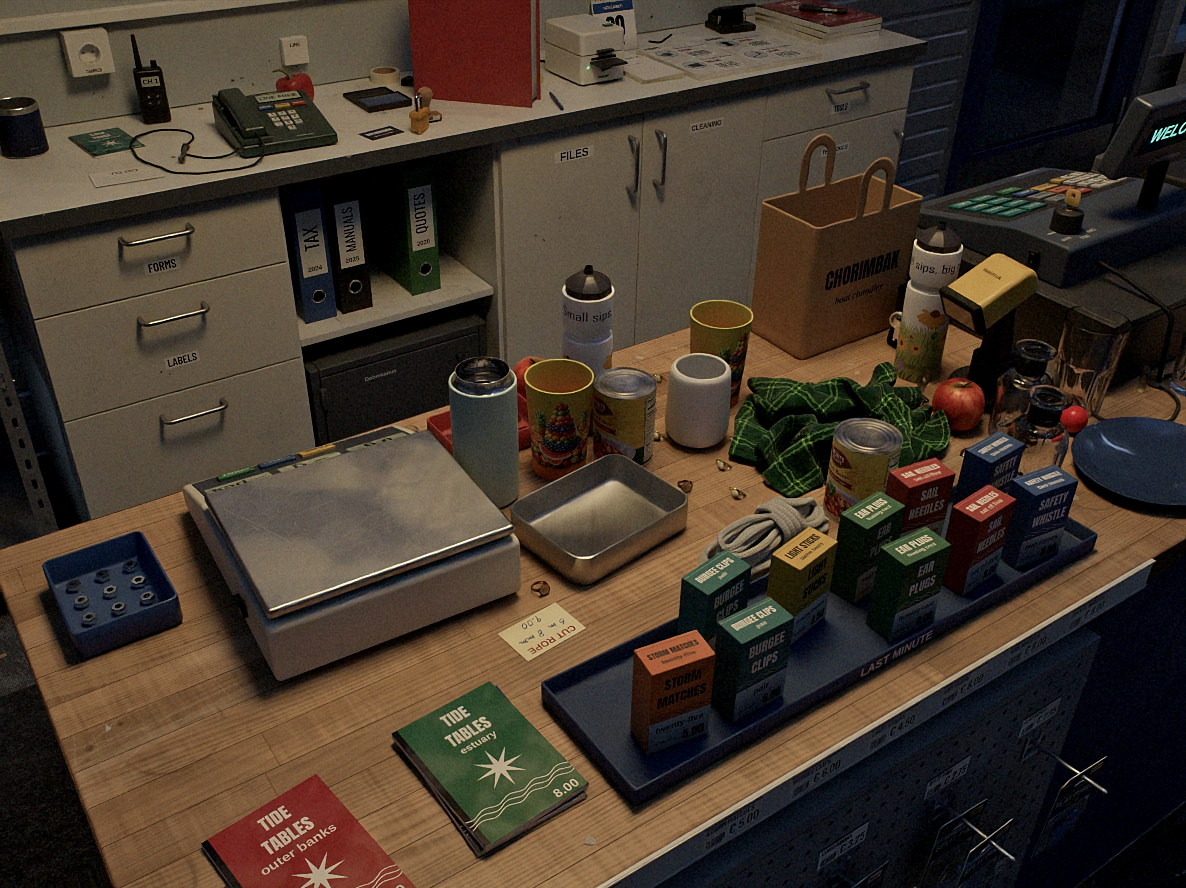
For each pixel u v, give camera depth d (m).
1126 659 1.418
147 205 2.148
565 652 1.111
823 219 1.662
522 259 2.739
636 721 1.005
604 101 2.665
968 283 1.426
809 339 1.592
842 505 1.276
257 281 2.371
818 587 1.111
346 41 2.717
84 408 2.287
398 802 0.959
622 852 0.921
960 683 1.103
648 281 3.012
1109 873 1.845
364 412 2.703
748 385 1.507
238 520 1.129
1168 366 1.607
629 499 1.318
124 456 2.385
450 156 2.756
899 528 1.164
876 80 3.152
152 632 1.120
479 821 0.930
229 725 1.027
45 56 2.370
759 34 3.149
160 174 2.215
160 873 0.900
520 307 2.805
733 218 3.084
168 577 1.143
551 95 2.671
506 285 2.748
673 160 2.866
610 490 1.332
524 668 1.092
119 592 1.170
